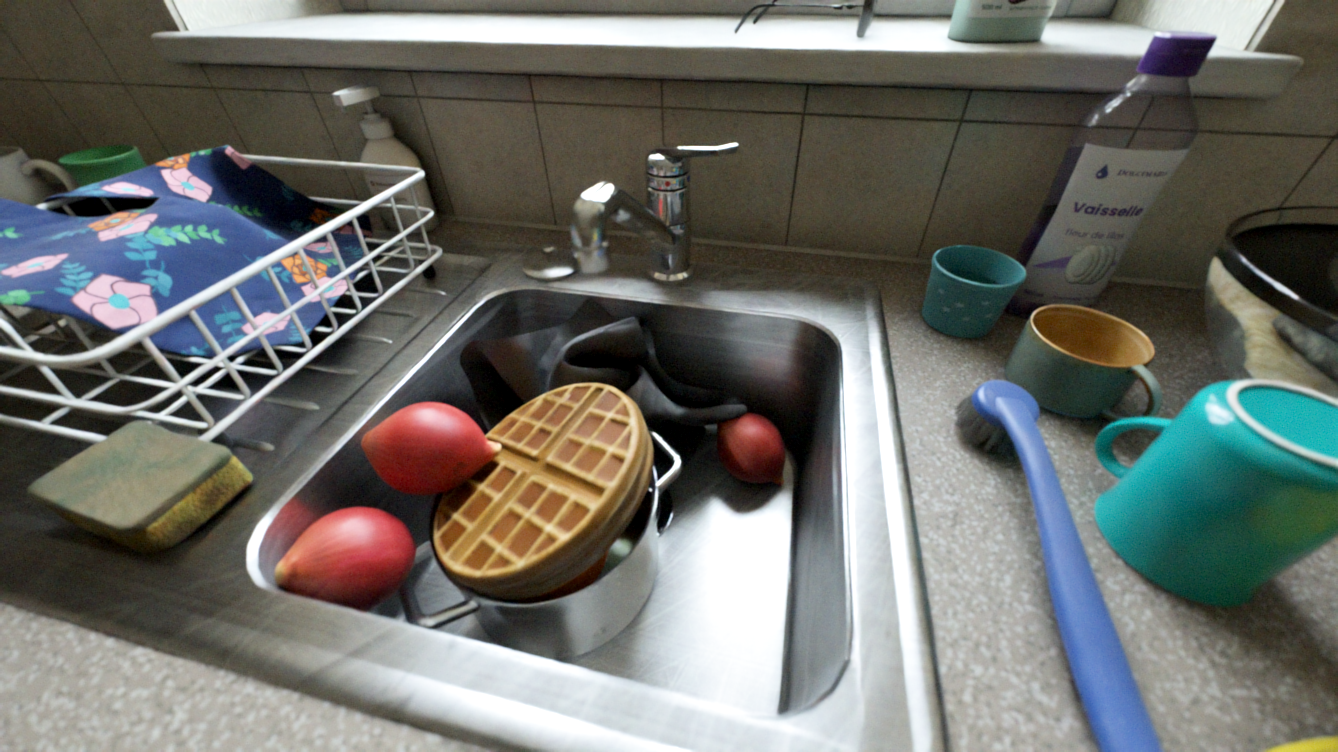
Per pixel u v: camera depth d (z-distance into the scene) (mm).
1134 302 504
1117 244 425
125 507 294
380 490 409
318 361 452
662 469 555
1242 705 237
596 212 299
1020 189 504
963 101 468
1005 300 432
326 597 301
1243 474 234
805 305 502
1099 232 420
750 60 468
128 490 303
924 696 238
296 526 340
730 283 537
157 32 607
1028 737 228
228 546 304
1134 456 353
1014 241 537
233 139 680
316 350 422
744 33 530
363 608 318
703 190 578
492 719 233
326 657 255
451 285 553
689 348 539
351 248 564
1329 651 255
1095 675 232
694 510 514
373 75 580
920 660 250
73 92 691
